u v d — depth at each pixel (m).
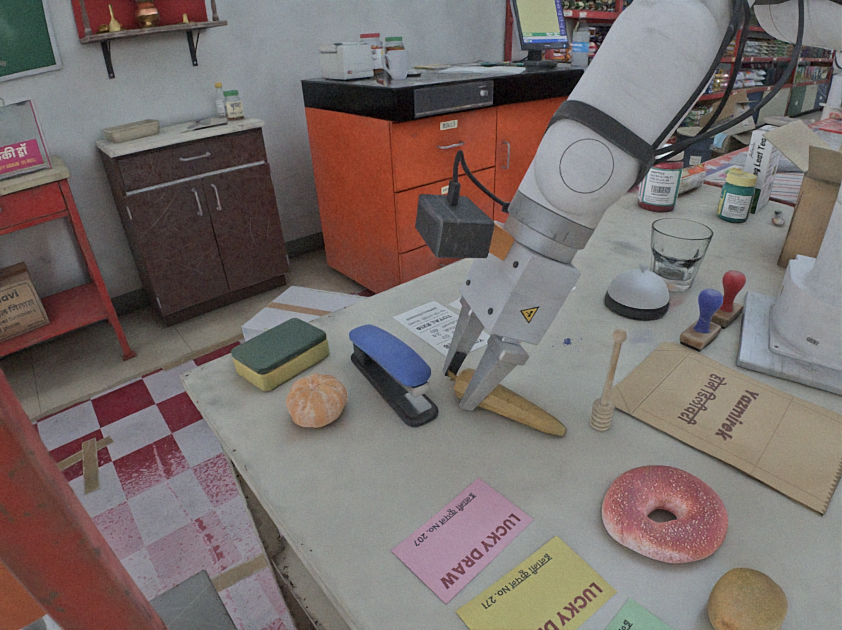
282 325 0.595
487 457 0.450
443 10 2.773
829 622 0.300
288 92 2.399
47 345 2.081
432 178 1.986
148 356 1.988
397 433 0.480
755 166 0.944
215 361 0.591
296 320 0.604
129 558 1.203
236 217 2.137
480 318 0.453
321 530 0.389
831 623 0.300
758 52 5.194
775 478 0.408
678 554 0.343
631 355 0.578
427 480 0.430
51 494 0.130
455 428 0.483
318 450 0.463
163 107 2.057
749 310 0.637
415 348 0.603
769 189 1.015
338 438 0.476
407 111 1.735
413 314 0.670
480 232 0.389
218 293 2.220
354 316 0.672
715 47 0.309
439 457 0.452
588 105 0.327
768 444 0.442
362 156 1.977
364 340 0.530
